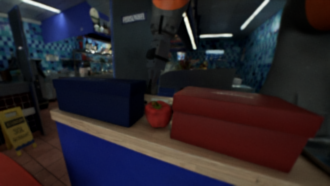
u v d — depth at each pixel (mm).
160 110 331
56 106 3669
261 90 410
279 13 2421
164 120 337
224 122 233
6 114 1592
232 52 5537
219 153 254
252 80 3569
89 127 396
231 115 220
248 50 4245
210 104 235
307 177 182
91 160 470
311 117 157
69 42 4713
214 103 231
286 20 330
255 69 3453
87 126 400
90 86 380
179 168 286
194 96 253
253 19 3111
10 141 1612
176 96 269
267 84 384
